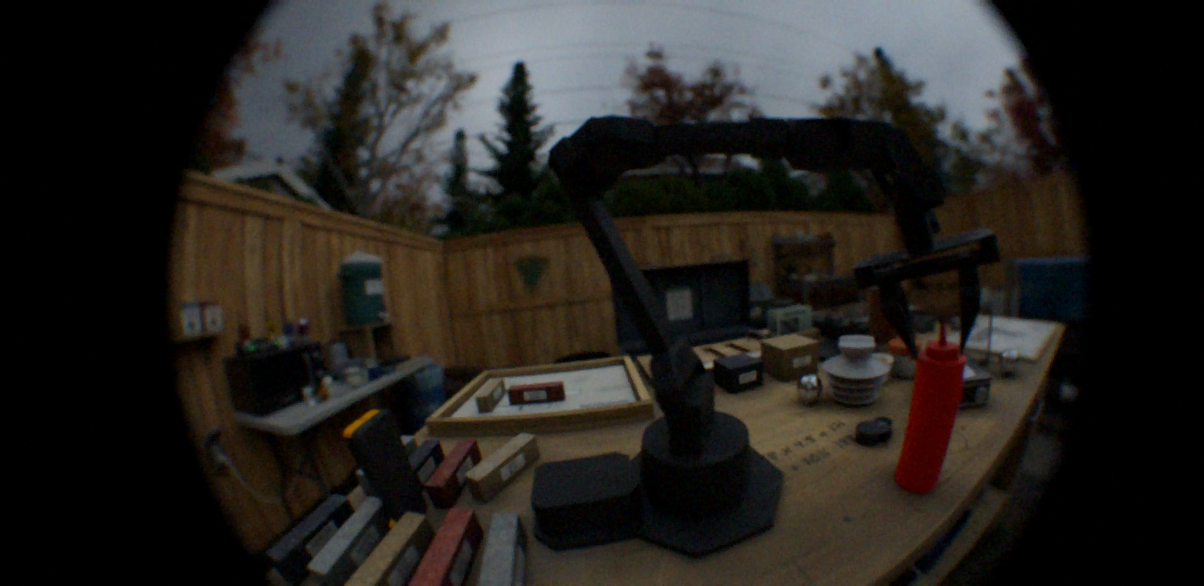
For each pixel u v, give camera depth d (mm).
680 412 248
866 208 4734
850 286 3565
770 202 4430
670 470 247
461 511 220
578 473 279
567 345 3363
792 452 325
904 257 189
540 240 3281
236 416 451
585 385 686
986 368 315
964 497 129
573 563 198
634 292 291
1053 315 566
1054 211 1091
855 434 313
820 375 556
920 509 150
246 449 487
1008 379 245
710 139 243
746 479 264
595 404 566
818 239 3678
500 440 447
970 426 213
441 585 127
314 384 814
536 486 256
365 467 181
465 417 471
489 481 294
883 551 131
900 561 113
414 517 196
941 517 127
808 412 418
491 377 789
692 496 235
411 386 1727
